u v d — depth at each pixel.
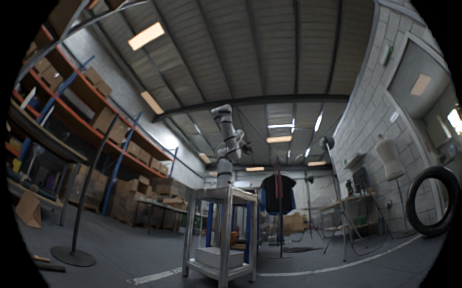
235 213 2.373
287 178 2.532
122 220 2.903
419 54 0.748
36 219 0.326
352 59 3.340
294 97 5.133
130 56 4.162
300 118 6.669
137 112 5.810
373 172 1.870
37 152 1.406
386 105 1.377
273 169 11.315
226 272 0.634
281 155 10.234
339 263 0.855
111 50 3.730
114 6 0.380
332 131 6.927
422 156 0.759
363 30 2.318
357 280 0.449
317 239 2.741
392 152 1.195
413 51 0.794
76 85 2.413
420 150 0.792
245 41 3.783
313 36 3.165
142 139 5.065
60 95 2.076
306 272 0.848
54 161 2.091
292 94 5.163
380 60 1.214
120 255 0.793
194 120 7.724
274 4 2.579
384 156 1.296
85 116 3.235
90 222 1.446
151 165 5.243
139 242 1.483
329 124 6.525
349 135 2.729
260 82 5.169
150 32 2.544
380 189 1.633
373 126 1.803
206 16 3.085
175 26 3.331
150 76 5.248
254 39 3.666
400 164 1.084
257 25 3.249
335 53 3.343
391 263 0.419
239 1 2.634
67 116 2.225
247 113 6.808
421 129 1.762
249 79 5.098
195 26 3.376
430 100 1.273
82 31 2.216
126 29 3.109
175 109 6.723
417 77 1.102
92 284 0.268
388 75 1.157
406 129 1.029
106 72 3.869
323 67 4.003
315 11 2.448
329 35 2.949
